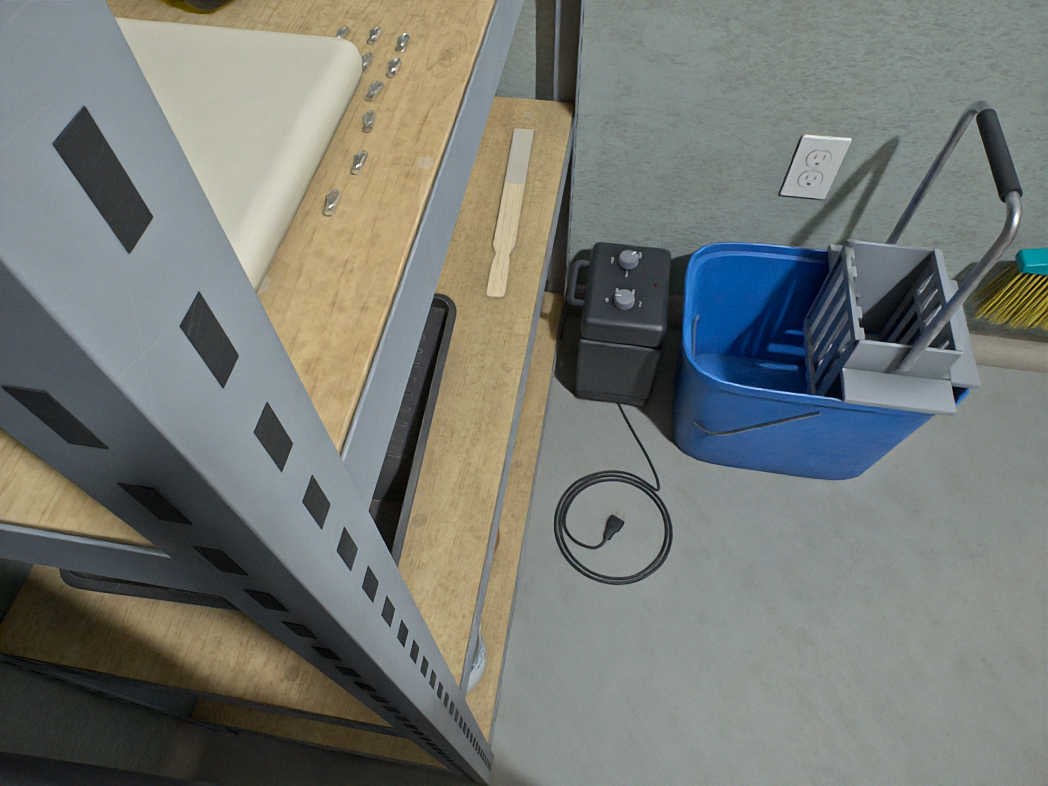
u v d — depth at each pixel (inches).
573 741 39.98
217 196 9.92
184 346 4.82
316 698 22.48
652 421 51.47
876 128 39.24
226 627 23.78
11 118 3.23
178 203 4.55
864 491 48.05
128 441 4.95
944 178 41.16
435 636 23.46
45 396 4.50
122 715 32.84
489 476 26.68
